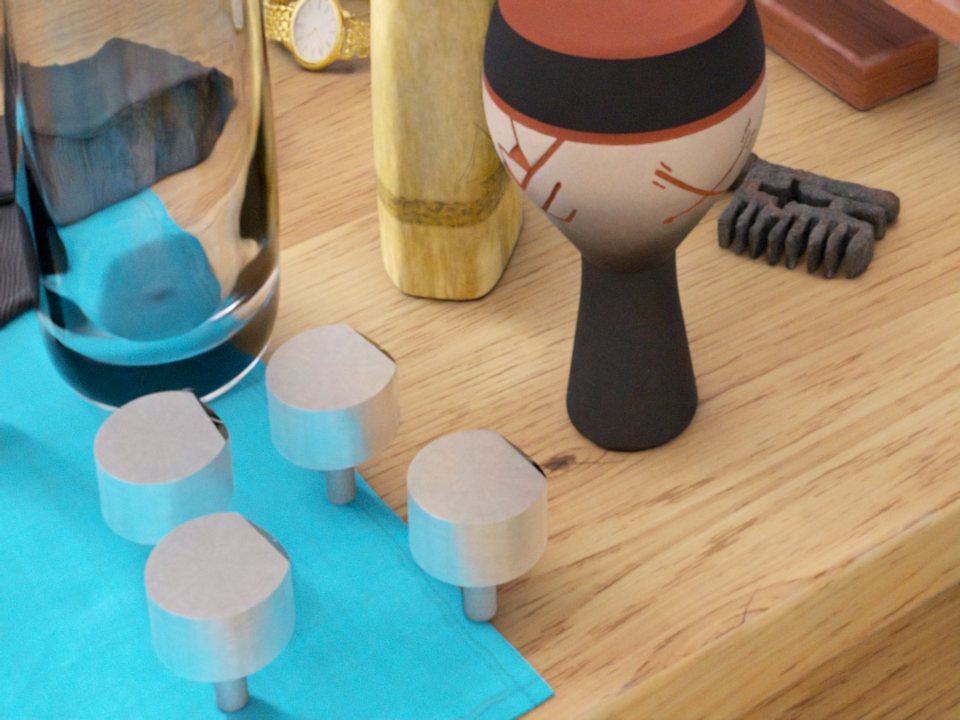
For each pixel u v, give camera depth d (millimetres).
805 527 720
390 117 802
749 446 753
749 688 696
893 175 887
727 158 700
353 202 878
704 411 769
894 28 938
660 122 681
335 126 925
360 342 726
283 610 638
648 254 722
